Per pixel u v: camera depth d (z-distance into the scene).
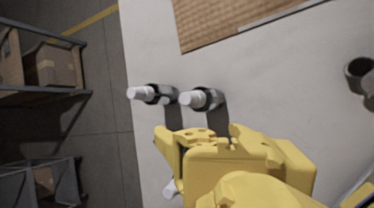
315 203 0.066
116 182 1.752
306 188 0.101
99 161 1.845
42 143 2.338
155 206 0.422
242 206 0.074
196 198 0.114
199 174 0.108
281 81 0.286
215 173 0.107
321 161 0.270
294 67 0.277
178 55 0.366
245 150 0.100
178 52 0.366
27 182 1.554
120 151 1.696
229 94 0.325
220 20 0.318
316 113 0.268
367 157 0.246
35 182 1.873
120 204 1.749
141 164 0.433
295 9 0.269
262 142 0.107
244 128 0.169
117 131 1.695
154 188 0.420
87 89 1.849
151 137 0.413
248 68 0.307
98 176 1.870
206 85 0.344
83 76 1.864
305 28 0.267
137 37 0.411
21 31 2.376
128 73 0.431
